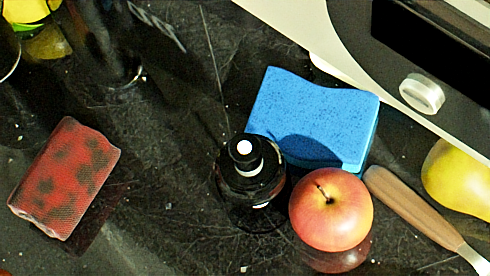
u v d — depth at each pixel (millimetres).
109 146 790
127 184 819
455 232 797
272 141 750
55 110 847
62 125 784
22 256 783
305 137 819
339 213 754
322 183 768
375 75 333
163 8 901
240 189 727
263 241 802
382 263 799
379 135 853
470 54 274
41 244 789
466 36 272
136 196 814
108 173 794
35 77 861
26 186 757
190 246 796
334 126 825
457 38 273
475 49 272
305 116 828
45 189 756
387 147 848
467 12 264
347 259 799
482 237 813
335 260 798
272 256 797
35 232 794
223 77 871
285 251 799
